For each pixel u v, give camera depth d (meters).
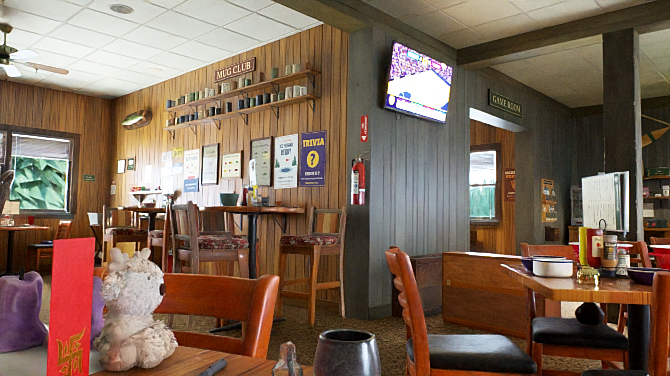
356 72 4.976
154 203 5.867
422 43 5.540
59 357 0.581
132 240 6.136
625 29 4.823
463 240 6.064
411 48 4.977
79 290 0.620
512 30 5.456
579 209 8.853
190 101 6.901
